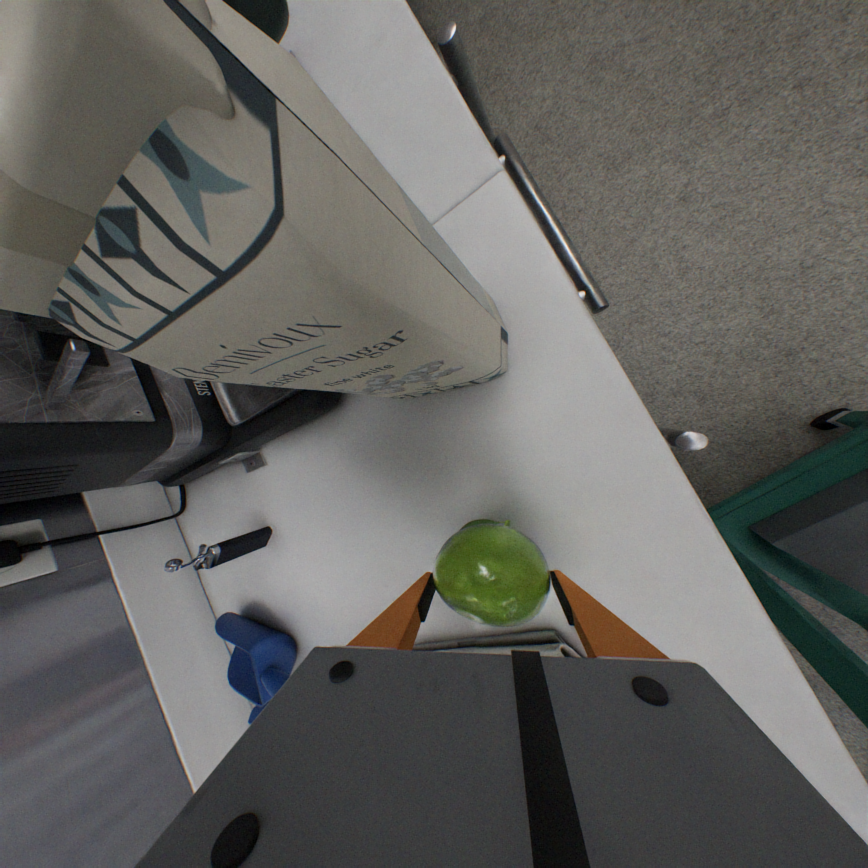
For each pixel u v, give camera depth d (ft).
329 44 0.638
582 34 2.679
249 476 1.064
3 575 1.003
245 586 1.208
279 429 0.799
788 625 1.172
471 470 0.629
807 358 2.322
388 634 0.361
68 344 0.445
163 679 1.184
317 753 0.182
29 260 0.186
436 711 0.202
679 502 0.463
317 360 0.300
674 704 0.188
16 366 0.576
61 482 0.818
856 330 2.185
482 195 0.534
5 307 0.230
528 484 0.574
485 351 0.423
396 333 0.259
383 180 0.233
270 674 0.924
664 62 2.454
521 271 0.522
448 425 0.640
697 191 2.476
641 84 2.541
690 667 0.214
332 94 0.654
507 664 0.236
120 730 1.068
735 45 2.256
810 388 2.338
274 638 1.007
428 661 0.248
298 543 0.980
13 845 0.844
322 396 0.690
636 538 0.499
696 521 0.456
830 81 2.073
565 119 2.835
